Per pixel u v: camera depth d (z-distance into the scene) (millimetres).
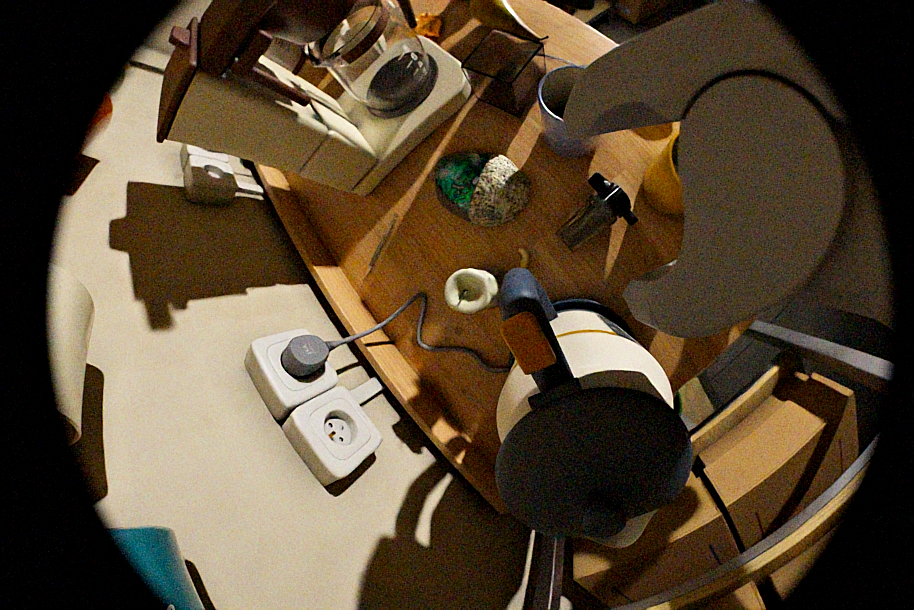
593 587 274
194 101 110
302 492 196
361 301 426
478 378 388
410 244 390
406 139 334
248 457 177
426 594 196
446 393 407
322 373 270
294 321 326
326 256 422
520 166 328
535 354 124
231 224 314
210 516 117
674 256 286
